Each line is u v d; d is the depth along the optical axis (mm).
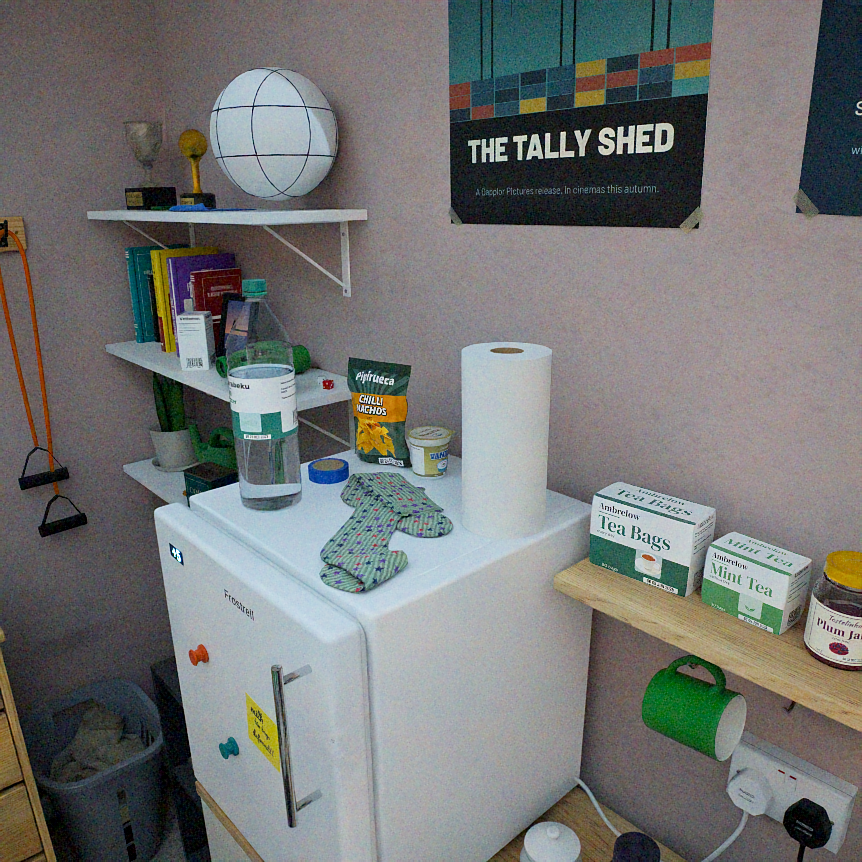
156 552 2047
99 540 1926
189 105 1686
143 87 1741
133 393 1901
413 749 851
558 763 1100
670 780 1062
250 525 965
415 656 815
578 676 1078
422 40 1103
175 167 1806
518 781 1031
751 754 913
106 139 1712
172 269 1571
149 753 1725
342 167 1315
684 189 849
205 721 1062
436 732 873
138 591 2036
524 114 993
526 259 1050
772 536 865
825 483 804
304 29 1308
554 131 964
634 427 977
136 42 1705
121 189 1763
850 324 749
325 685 746
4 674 1406
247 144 1154
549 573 961
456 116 1084
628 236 920
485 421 880
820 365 781
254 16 1415
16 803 1476
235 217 1181
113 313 1819
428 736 864
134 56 1709
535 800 1078
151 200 1650
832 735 859
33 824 1511
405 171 1195
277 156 1166
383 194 1248
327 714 758
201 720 1075
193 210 1336
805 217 758
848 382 763
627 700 1091
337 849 819
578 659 1066
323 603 784
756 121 773
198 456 1784
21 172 1606
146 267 1770
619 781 1140
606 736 1140
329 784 794
